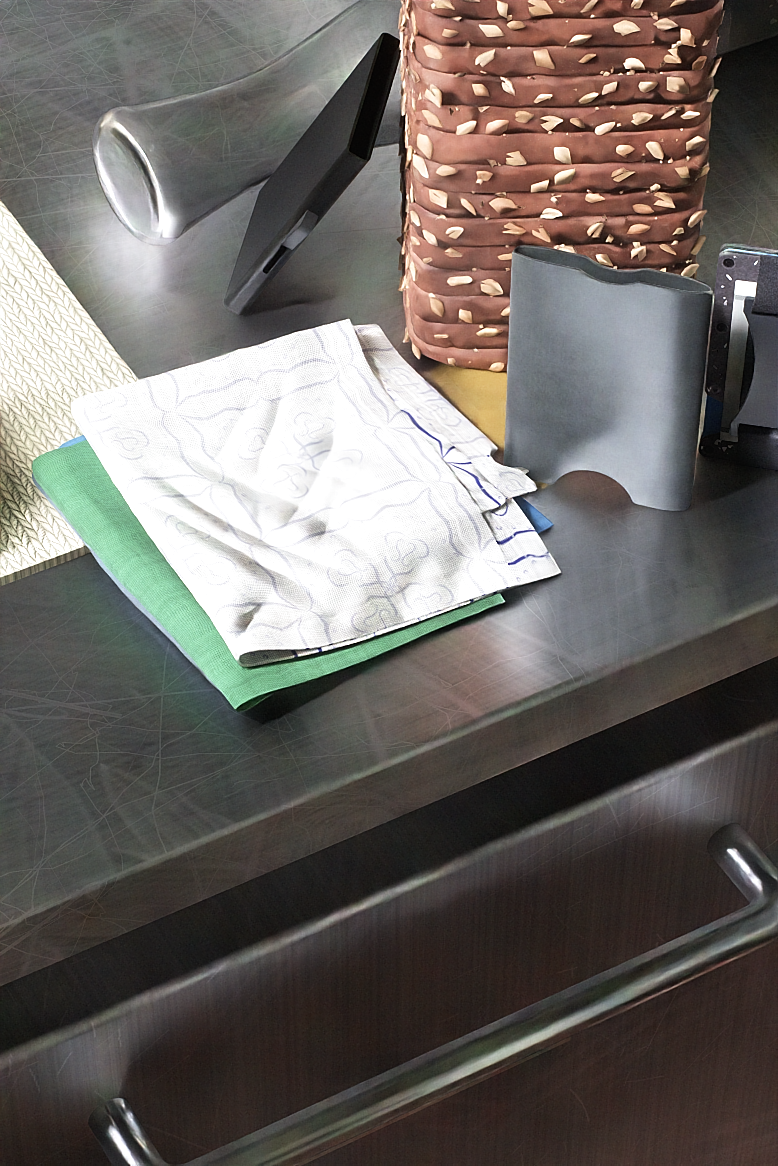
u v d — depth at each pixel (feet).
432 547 3.121
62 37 3.864
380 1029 3.320
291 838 2.965
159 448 3.175
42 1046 3.025
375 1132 3.454
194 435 3.207
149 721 3.003
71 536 3.174
